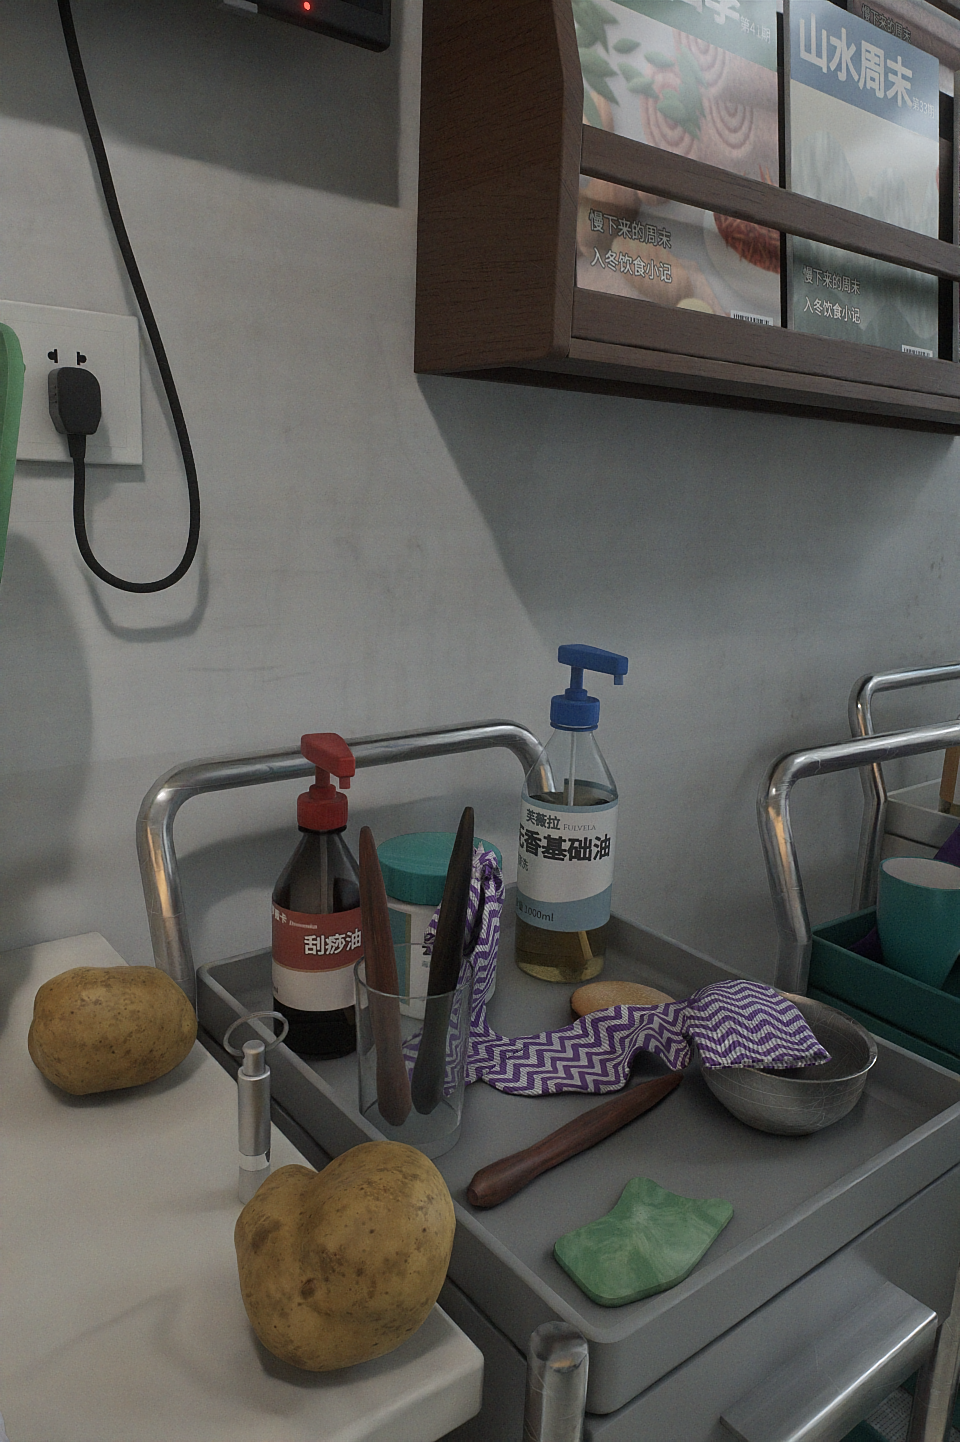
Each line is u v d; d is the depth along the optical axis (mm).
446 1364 356
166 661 676
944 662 1162
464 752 844
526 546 840
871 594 1153
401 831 821
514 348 652
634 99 682
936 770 1321
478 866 589
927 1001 646
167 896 614
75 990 474
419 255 721
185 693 689
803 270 799
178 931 615
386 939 488
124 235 579
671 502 931
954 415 939
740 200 699
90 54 579
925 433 1154
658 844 1016
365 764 714
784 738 1108
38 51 564
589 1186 495
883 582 1162
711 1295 402
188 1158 457
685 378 725
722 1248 458
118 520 640
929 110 889
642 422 890
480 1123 541
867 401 840
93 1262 395
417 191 718
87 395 586
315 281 686
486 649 836
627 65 676
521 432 814
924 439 1155
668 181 657
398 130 700
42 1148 460
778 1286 434
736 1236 466
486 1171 478
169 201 620
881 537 1142
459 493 790
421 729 747
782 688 1088
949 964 680
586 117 658
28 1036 497
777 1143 534
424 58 693
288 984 582
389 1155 365
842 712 1165
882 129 850
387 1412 338
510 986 690
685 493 940
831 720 1155
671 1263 440
